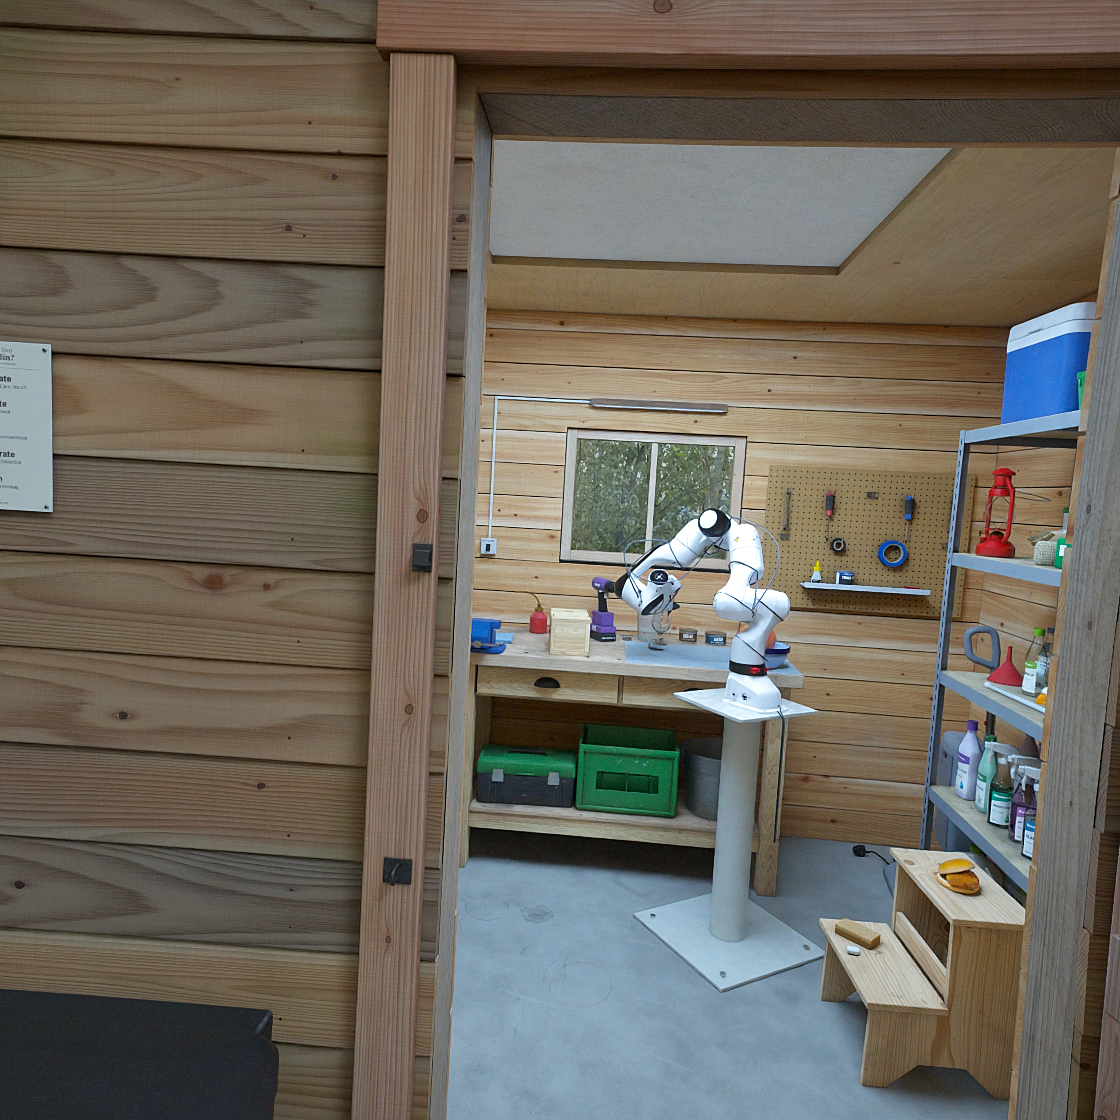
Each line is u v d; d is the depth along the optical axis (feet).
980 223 7.221
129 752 3.472
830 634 11.627
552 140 3.551
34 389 3.328
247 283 3.251
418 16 3.001
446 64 3.021
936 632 11.514
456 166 3.151
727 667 9.866
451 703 3.408
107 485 3.371
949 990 6.878
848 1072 7.119
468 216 3.158
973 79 2.988
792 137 3.405
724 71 3.049
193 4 3.162
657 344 11.450
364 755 3.379
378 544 3.200
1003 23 2.860
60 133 3.245
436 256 3.084
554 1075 6.845
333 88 3.158
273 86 3.175
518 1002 7.757
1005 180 6.292
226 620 3.380
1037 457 10.200
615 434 11.696
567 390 11.604
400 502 3.178
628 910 9.552
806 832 11.904
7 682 3.473
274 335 3.253
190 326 3.276
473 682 10.132
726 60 2.963
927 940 8.001
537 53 2.986
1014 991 6.865
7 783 3.518
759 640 8.659
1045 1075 3.501
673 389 11.491
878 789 11.773
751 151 6.188
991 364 11.144
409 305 3.108
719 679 9.747
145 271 3.279
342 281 3.222
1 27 3.241
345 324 3.230
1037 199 6.640
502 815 10.334
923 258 8.264
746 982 8.260
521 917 9.260
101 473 3.370
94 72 3.223
